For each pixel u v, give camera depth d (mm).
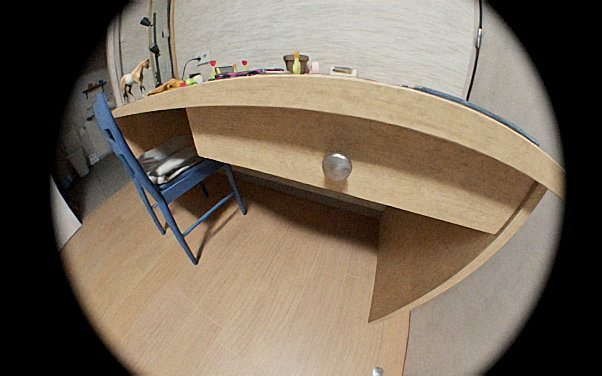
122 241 668
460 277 205
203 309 515
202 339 414
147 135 755
